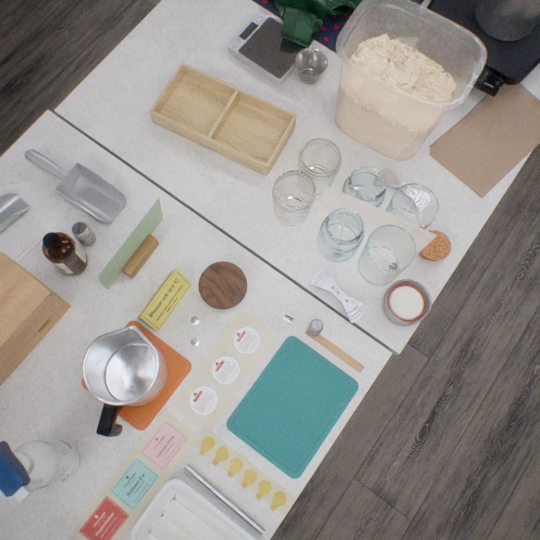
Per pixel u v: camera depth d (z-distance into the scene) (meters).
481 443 1.586
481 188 0.999
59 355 0.891
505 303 1.709
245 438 0.862
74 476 0.840
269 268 0.945
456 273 1.732
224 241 0.956
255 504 0.836
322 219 0.974
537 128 1.039
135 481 0.839
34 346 0.890
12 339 0.813
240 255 0.950
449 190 0.998
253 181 0.991
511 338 1.677
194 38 1.074
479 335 1.677
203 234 0.959
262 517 0.831
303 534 1.502
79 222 0.906
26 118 1.841
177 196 0.978
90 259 0.939
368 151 1.015
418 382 1.630
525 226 1.785
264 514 0.833
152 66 1.053
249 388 0.886
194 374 0.888
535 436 1.596
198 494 0.823
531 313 1.702
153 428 0.863
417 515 1.525
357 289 0.939
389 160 1.011
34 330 0.855
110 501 0.830
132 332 0.815
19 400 0.869
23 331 0.826
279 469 0.852
